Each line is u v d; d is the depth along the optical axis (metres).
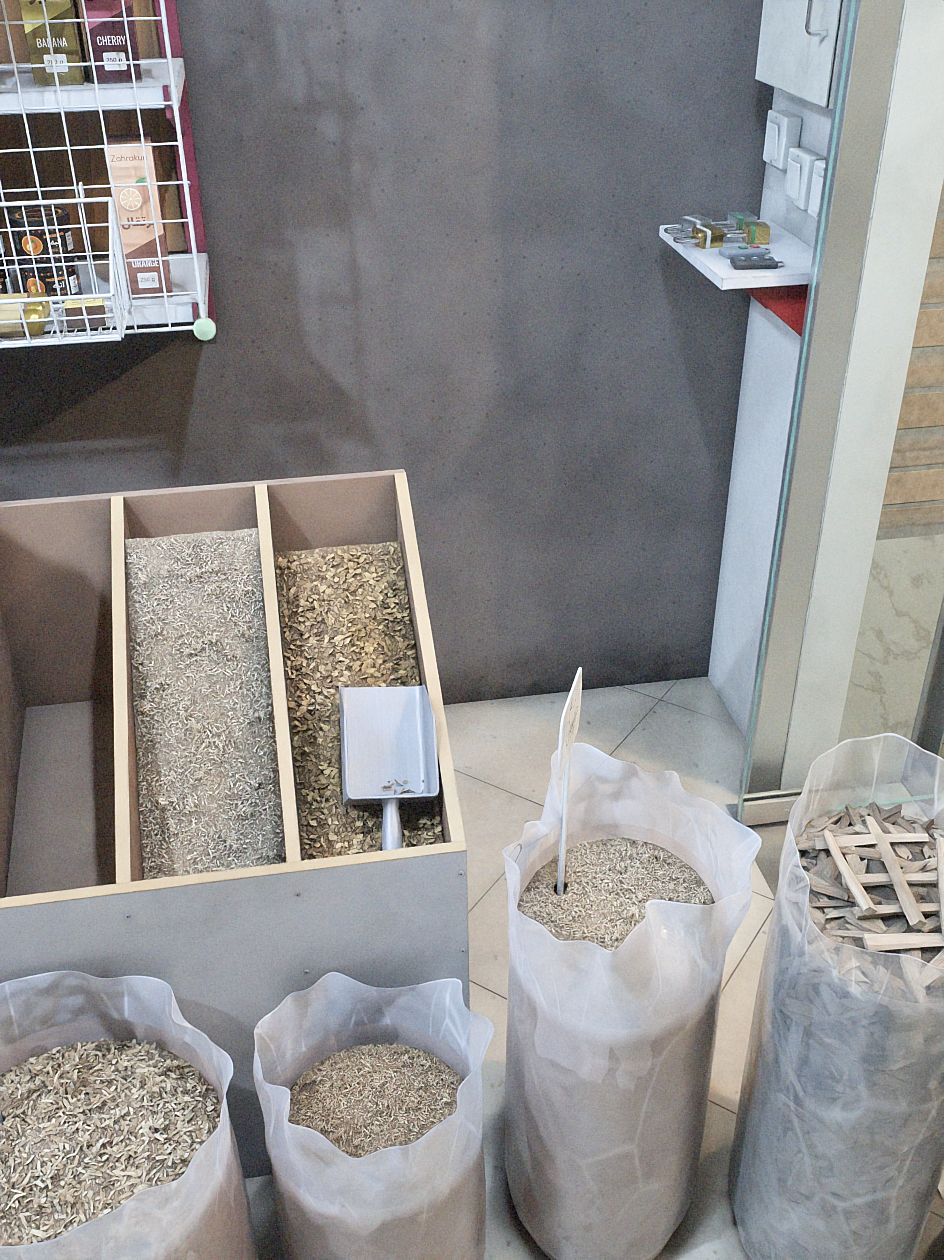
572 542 2.479
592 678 2.670
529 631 2.577
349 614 1.652
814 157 1.907
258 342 2.155
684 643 2.662
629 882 1.483
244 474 2.282
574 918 1.451
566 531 2.463
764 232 1.993
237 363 2.168
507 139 2.044
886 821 1.455
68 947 1.420
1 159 1.927
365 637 1.639
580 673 1.412
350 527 1.756
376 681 1.609
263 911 1.441
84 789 1.724
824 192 1.783
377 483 1.727
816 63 1.763
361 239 2.091
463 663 2.592
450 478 2.358
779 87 1.894
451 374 2.246
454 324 2.197
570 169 2.088
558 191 2.104
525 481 2.388
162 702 1.564
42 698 1.821
